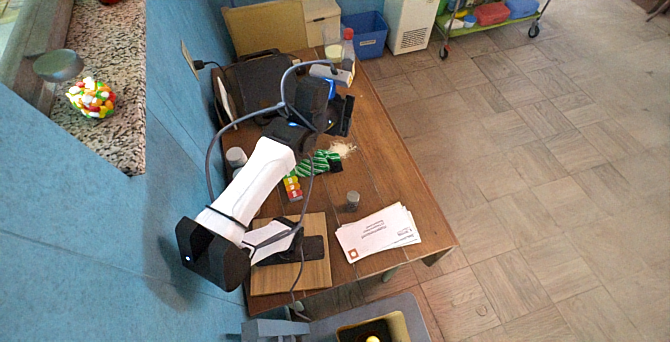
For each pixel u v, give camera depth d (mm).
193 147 741
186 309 469
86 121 449
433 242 850
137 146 425
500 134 1991
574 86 2216
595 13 2683
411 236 851
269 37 1355
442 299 1468
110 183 371
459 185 1794
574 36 2519
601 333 1391
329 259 827
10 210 238
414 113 2089
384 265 818
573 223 1666
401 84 2239
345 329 1000
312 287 773
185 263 456
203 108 961
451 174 1834
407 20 2139
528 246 1601
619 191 1767
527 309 1443
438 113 2089
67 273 273
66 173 306
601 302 1459
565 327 1404
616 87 2207
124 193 394
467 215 1694
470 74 2291
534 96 2168
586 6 2740
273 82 1121
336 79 581
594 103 2128
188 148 702
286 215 896
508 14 2284
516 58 2383
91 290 294
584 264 1551
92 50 534
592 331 1395
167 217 495
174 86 732
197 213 637
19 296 225
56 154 300
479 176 1825
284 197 926
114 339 306
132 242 381
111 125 445
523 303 1457
